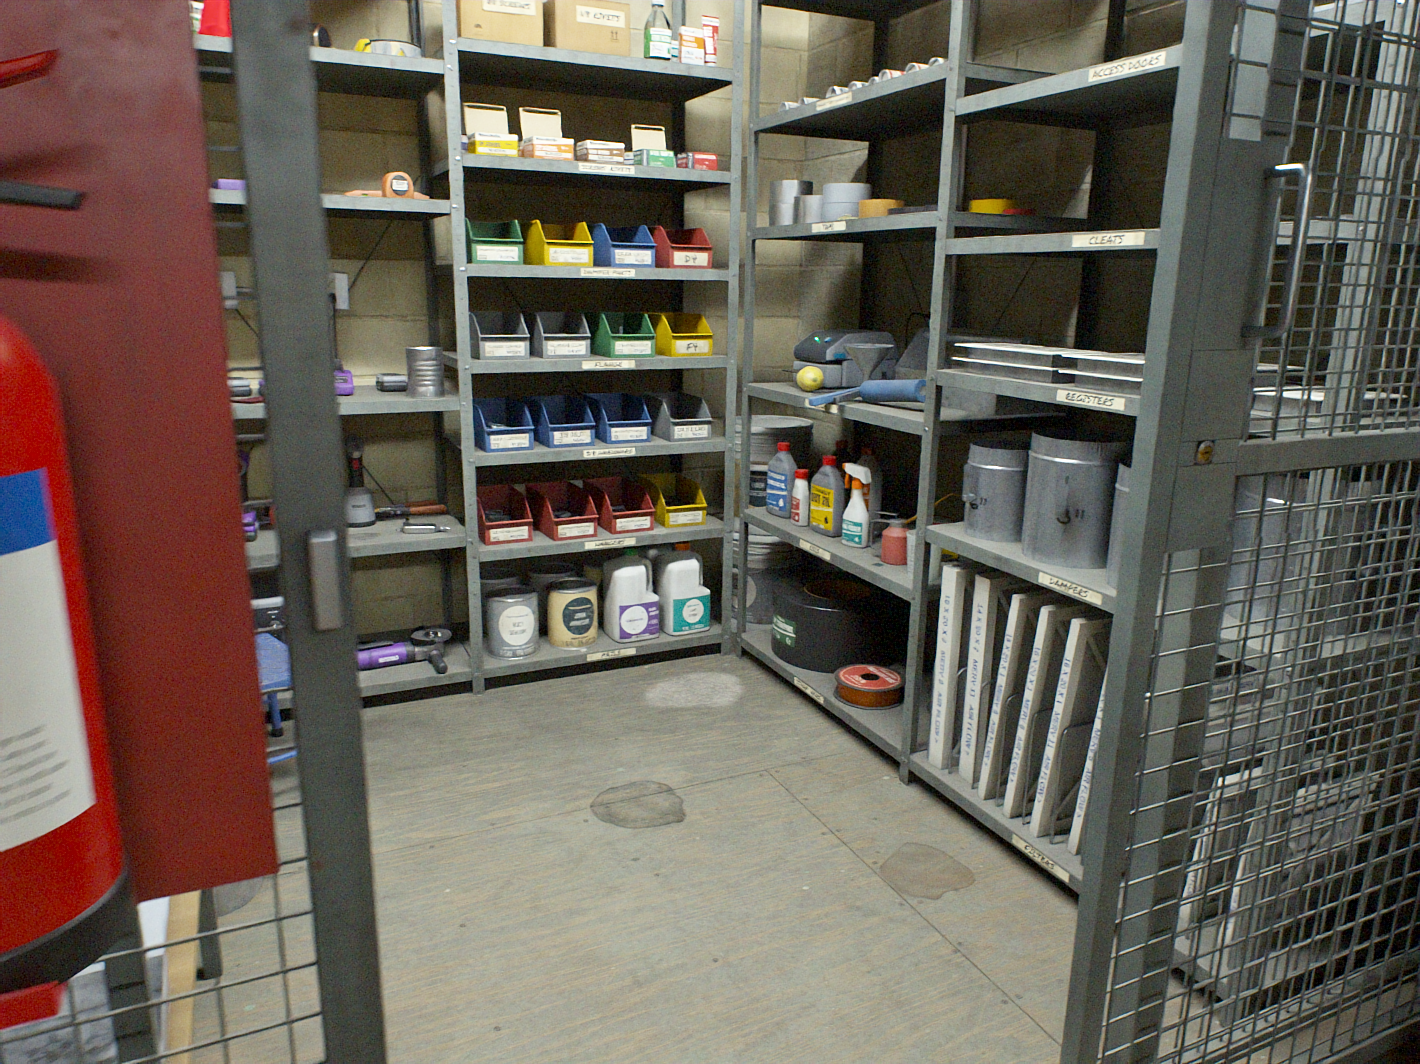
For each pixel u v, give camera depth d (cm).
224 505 68.7
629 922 189.7
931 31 280.8
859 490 268.0
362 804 79.7
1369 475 163.5
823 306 345.5
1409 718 178.6
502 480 329.3
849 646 289.4
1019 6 249.5
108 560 66.5
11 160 59.4
